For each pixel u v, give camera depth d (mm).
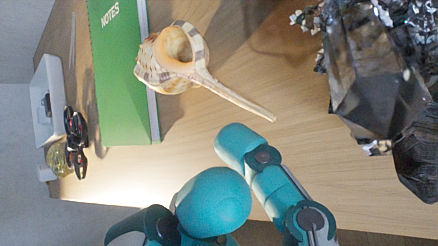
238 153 143
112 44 352
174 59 207
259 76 193
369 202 145
